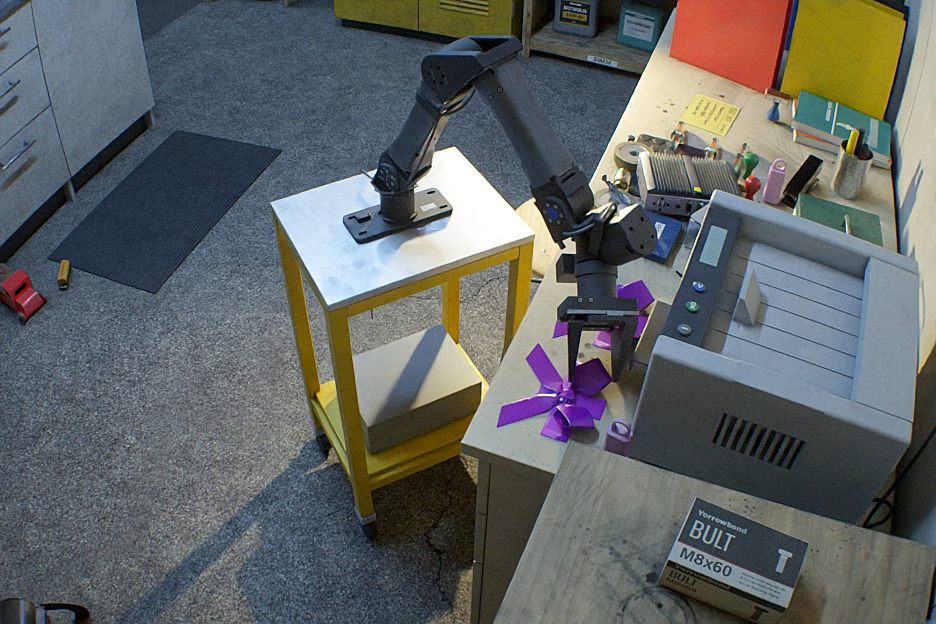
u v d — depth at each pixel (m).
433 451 1.734
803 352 0.984
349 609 1.679
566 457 0.867
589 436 1.095
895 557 0.762
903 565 0.754
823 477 0.926
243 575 1.725
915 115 1.468
